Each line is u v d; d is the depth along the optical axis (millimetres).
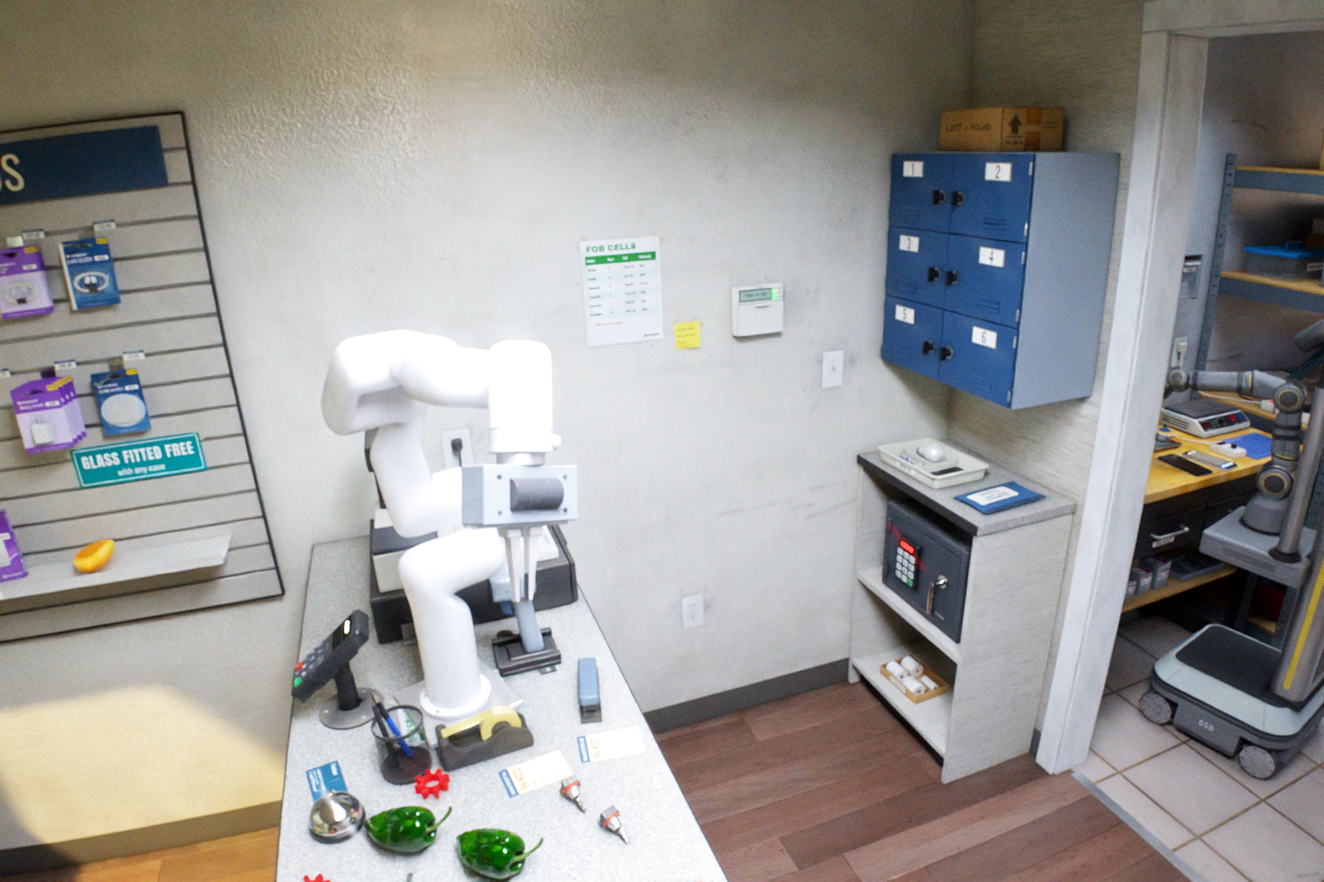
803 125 2101
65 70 1502
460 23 1746
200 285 1719
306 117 1701
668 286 2118
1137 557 2340
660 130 1978
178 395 1773
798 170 2138
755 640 2616
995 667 2220
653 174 2008
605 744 1285
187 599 1925
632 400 2188
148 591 1888
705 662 2574
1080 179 1777
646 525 2333
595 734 1309
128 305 1677
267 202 1729
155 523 1842
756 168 2096
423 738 1308
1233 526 2258
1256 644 2459
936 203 2023
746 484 2407
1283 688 2170
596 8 1833
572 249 1999
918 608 2384
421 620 1287
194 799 2119
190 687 2016
